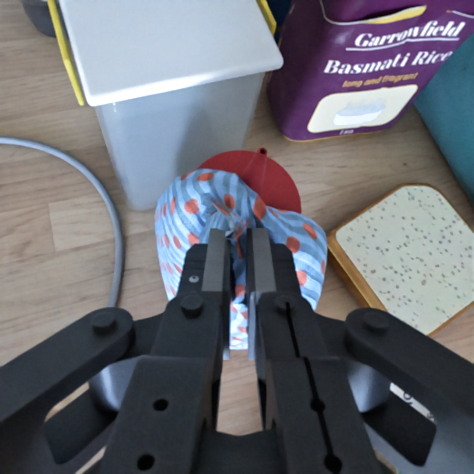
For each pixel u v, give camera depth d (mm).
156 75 195
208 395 72
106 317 85
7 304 290
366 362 80
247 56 206
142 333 90
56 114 348
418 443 82
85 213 321
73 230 315
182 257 149
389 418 87
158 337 81
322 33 255
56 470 77
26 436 69
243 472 58
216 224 129
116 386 85
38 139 338
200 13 212
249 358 107
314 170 361
